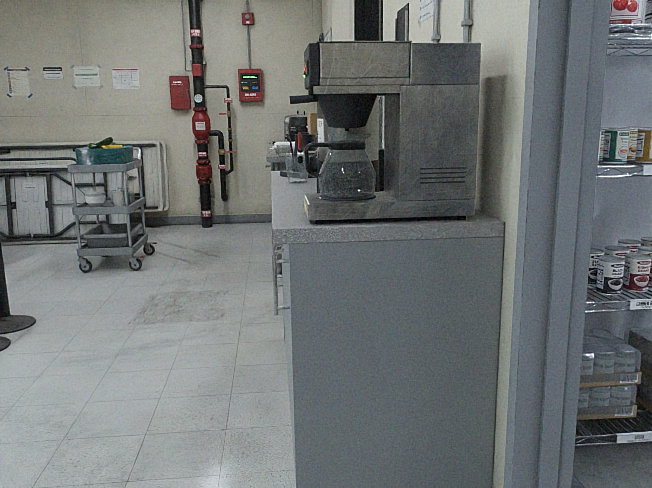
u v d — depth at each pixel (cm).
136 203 488.1
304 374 159.0
